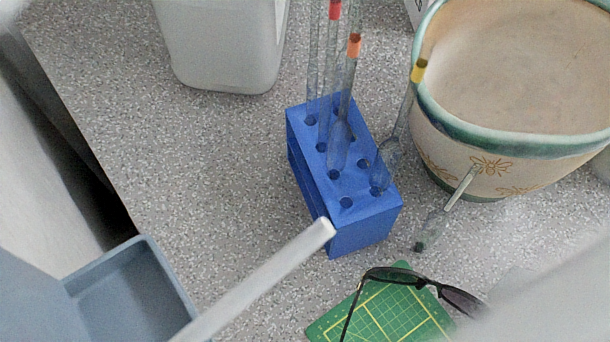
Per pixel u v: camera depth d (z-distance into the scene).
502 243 0.627
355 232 0.548
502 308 0.058
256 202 0.637
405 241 0.625
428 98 0.475
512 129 0.647
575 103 0.591
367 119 0.680
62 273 0.429
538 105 0.637
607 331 0.053
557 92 0.612
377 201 0.523
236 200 0.637
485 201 0.634
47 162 0.674
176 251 0.614
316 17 0.733
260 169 0.652
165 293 0.383
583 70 0.571
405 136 0.673
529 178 0.522
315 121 0.596
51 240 0.458
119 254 0.369
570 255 0.057
